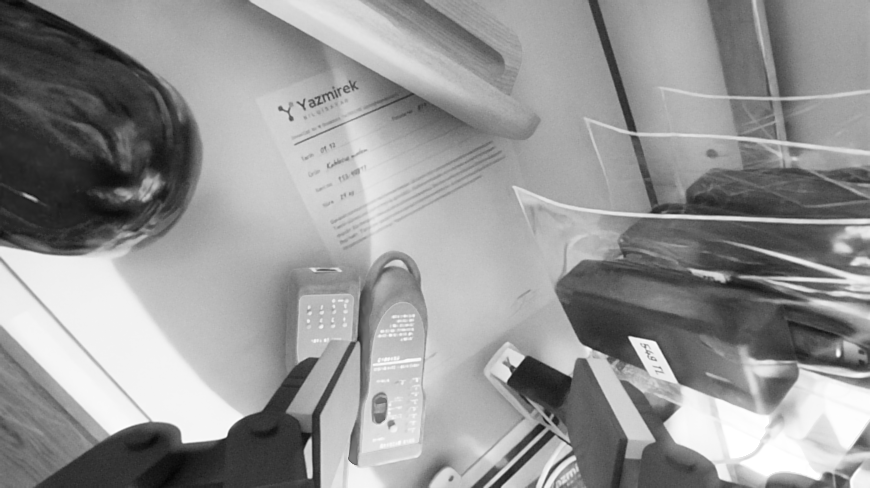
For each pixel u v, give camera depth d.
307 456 0.091
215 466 0.083
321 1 0.201
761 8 0.289
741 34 0.302
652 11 0.363
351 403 0.122
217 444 0.088
